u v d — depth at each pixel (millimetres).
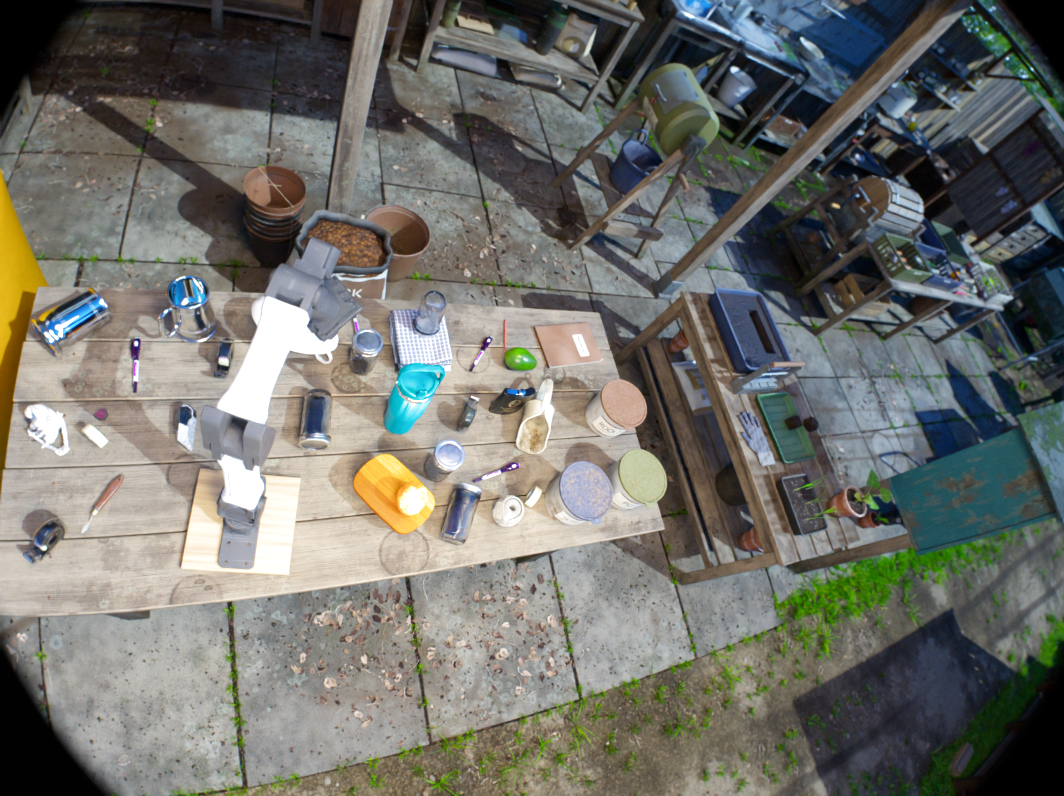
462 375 1465
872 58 4675
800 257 3960
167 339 1168
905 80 4577
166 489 1034
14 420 947
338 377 1310
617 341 2894
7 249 1057
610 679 2028
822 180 5258
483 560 1256
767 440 2117
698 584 2400
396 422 1242
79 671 1332
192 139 2329
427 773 1627
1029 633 3416
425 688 1745
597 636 2088
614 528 1447
